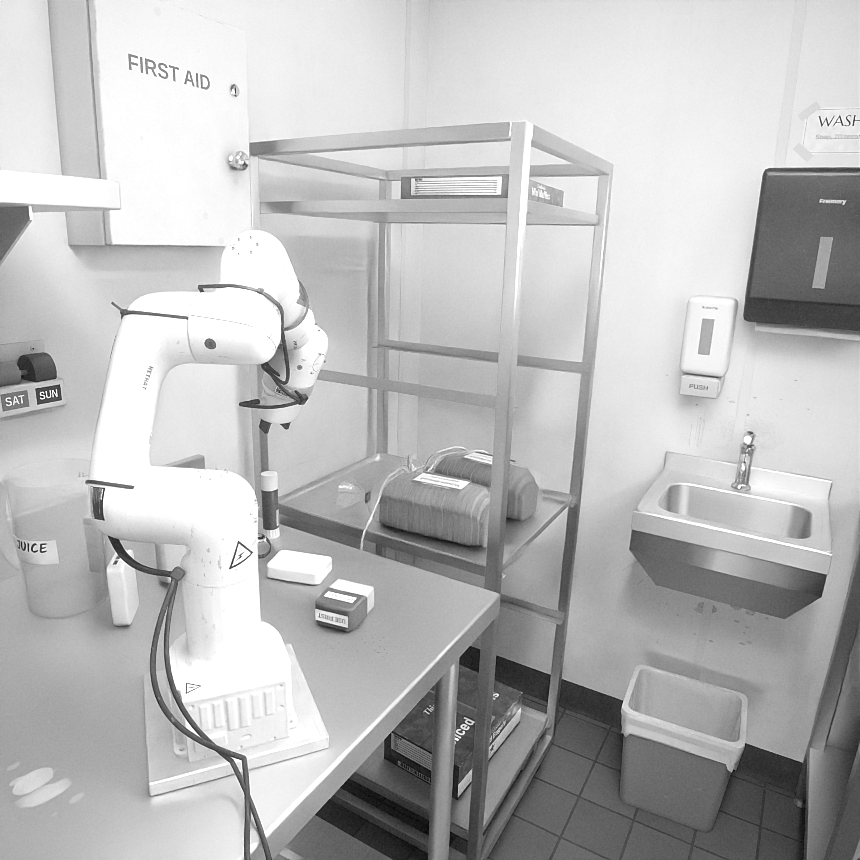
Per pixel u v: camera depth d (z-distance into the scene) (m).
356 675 0.807
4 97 0.903
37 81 0.939
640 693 1.784
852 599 1.506
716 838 1.584
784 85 1.403
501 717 1.591
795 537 1.488
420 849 1.541
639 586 1.843
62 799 0.602
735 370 1.589
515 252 0.996
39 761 0.646
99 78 0.905
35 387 0.958
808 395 1.516
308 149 1.152
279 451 1.555
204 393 1.325
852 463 1.498
